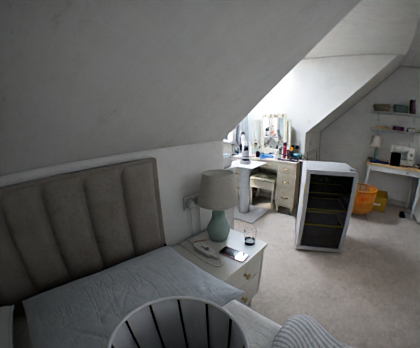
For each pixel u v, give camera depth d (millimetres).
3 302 456
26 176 583
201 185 1080
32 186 562
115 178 783
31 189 557
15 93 340
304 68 2388
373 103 2477
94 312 433
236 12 471
